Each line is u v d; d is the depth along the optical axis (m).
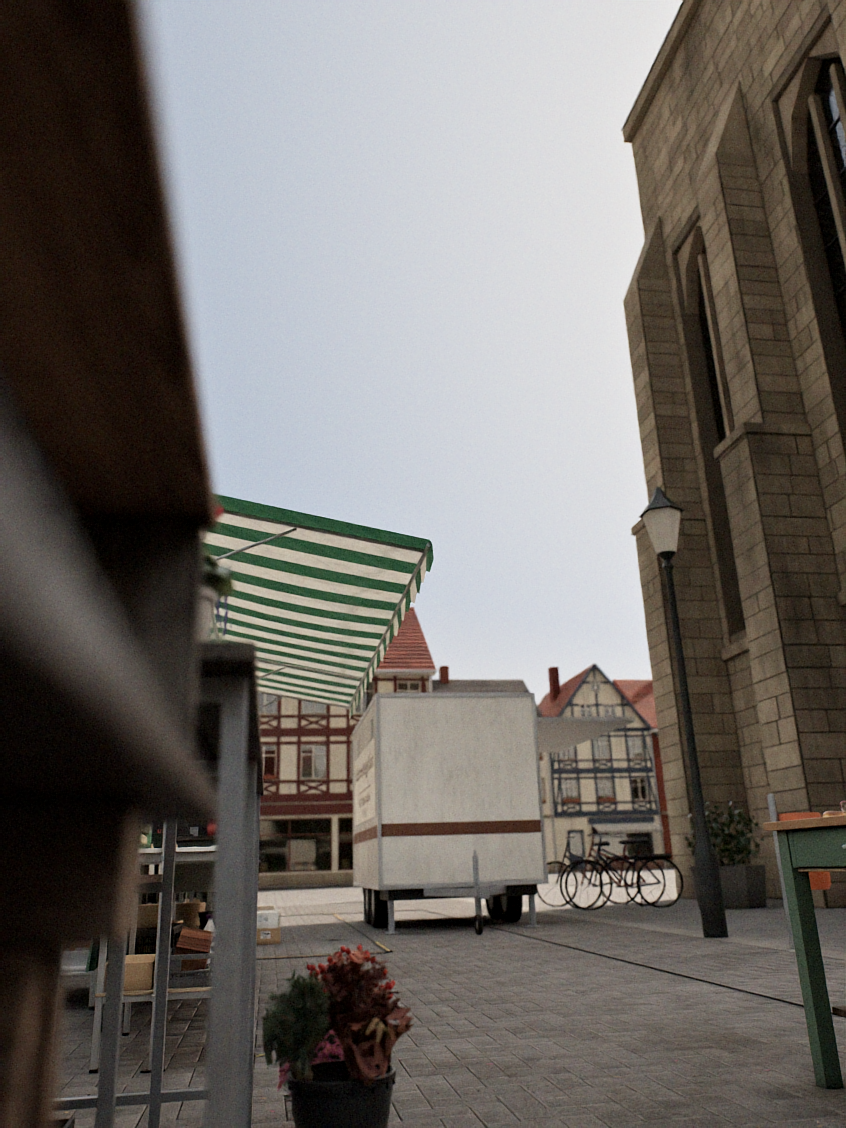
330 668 6.926
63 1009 5.008
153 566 0.723
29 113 0.347
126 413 0.575
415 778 10.278
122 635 0.701
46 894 0.438
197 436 0.608
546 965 6.328
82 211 0.399
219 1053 0.961
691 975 5.521
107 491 0.690
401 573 4.606
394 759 10.310
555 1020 4.125
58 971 0.471
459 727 10.560
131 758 0.309
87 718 0.228
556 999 4.746
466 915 12.824
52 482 0.676
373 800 10.559
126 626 0.703
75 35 0.316
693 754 8.579
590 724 11.128
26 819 0.448
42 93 0.338
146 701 0.294
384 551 4.349
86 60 0.325
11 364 0.515
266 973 6.427
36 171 0.376
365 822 11.489
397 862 9.939
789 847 3.001
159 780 0.384
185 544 0.733
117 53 0.323
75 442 0.610
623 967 6.045
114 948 1.773
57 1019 0.471
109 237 0.416
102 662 0.217
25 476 0.659
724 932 8.011
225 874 1.021
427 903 17.366
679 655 8.906
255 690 1.198
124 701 0.250
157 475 0.665
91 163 0.372
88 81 0.334
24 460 0.634
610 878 13.239
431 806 10.203
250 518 4.125
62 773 0.346
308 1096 1.800
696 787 8.478
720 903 8.090
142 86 0.337
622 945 7.588
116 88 0.337
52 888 0.440
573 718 10.879
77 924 0.436
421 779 10.285
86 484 0.676
